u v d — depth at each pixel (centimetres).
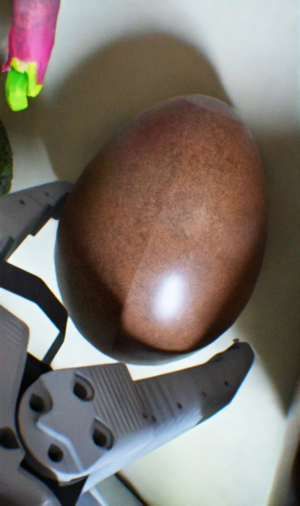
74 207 15.9
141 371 22.8
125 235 14.7
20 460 10.4
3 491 10.1
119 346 16.1
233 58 18.1
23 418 11.1
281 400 21.4
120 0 18.5
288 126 18.2
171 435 14.6
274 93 18.0
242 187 15.1
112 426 11.9
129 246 14.7
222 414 22.3
